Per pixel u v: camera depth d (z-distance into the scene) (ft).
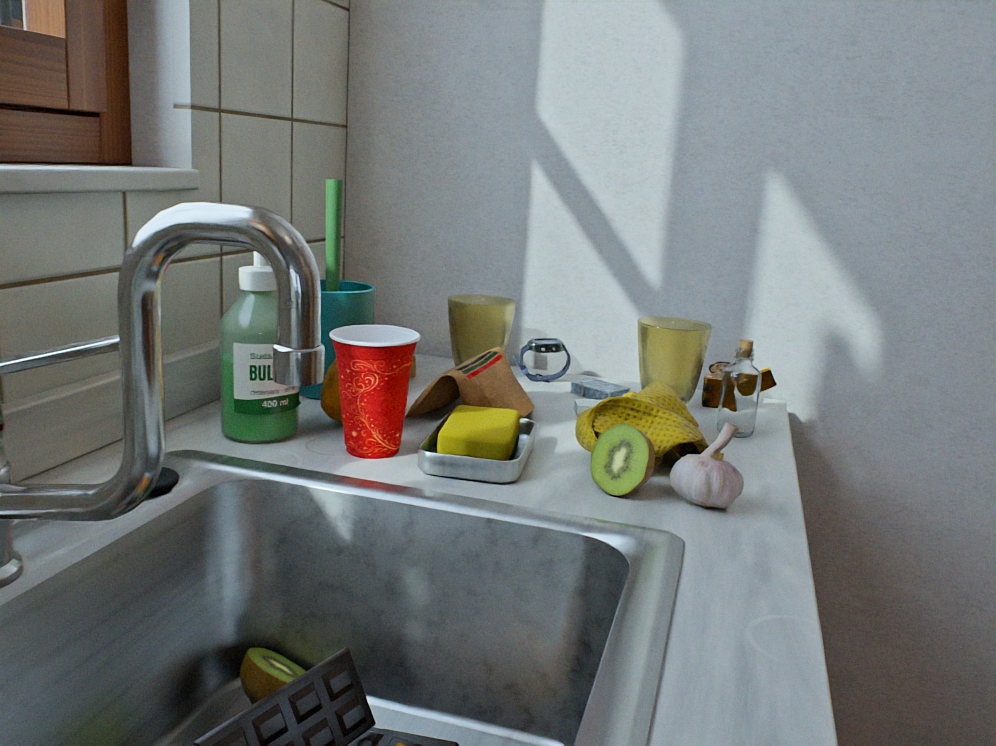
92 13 2.547
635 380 3.702
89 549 1.827
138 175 2.502
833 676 3.731
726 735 1.360
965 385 3.333
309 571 2.304
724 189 3.434
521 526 2.109
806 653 1.613
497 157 3.667
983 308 3.258
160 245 1.367
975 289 3.252
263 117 3.170
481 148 3.678
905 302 3.332
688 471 2.264
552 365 3.794
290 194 3.429
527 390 3.378
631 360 3.689
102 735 1.887
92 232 2.406
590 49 3.465
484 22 3.561
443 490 2.304
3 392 2.174
